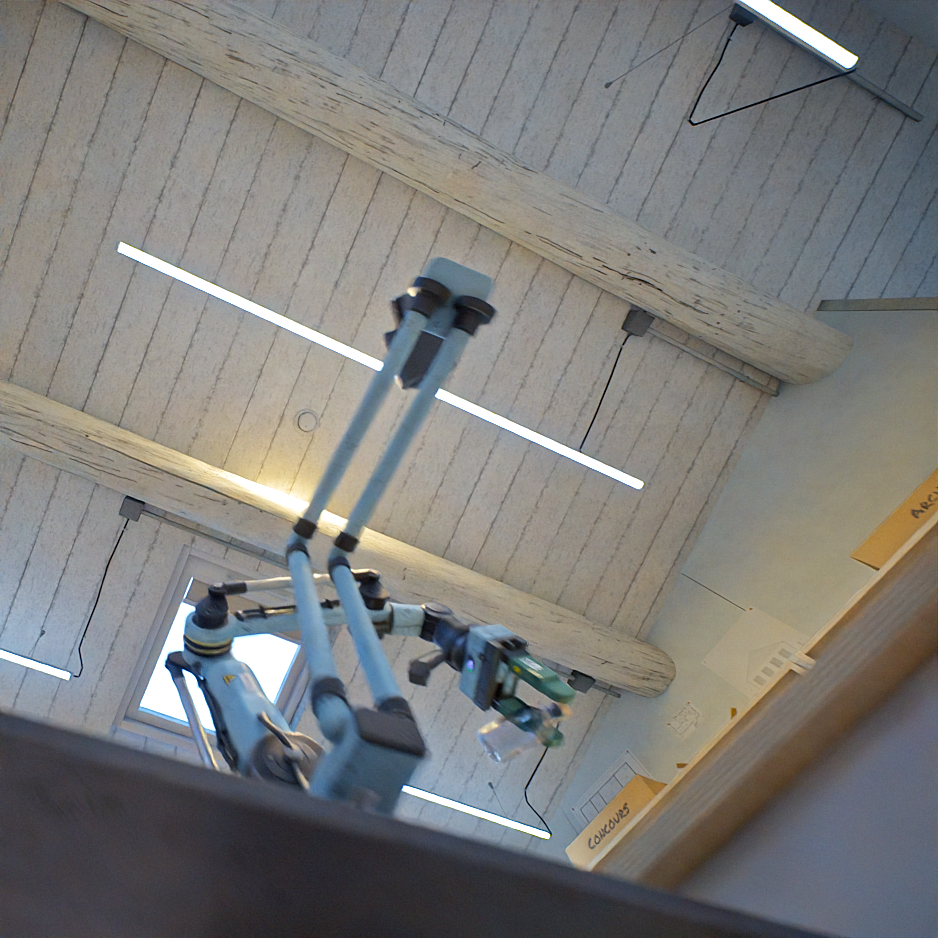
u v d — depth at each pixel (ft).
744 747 1.234
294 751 1.493
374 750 0.875
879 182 7.299
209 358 6.865
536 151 6.827
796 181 7.193
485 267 7.000
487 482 7.471
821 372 7.042
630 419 7.516
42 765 0.559
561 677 8.068
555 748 8.256
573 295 7.164
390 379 1.563
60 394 6.769
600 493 7.652
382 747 0.873
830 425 6.808
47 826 0.594
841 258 7.422
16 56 6.138
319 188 6.661
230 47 5.765
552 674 1.969
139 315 6.705
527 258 7.031
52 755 0.554
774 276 7.375
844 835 1.109
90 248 6.531
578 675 7.934
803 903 1.129
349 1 6.361
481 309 1.494
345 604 1.429
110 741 0.586
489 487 7.486
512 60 6.629
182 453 7.025
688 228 7.161
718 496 7.828
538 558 7.725
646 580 7.939
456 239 6.910
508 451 7.427
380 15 6.415
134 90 6.303
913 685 1.096
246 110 6.446
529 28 6.589
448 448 7.343
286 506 6.635
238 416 7.015
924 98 7.172
